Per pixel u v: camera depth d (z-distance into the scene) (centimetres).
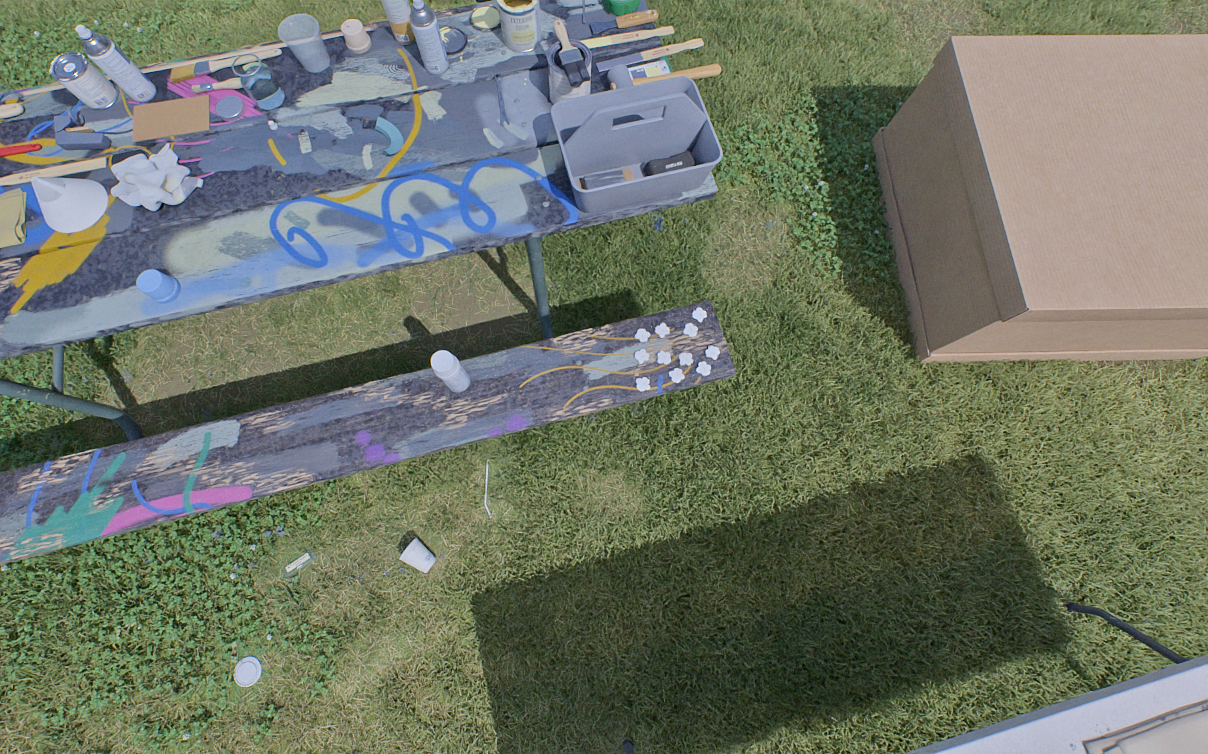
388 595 176.0
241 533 182.3
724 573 178.5
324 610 175.6
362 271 128.5
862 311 206.2
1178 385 200.6
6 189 133.2
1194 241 159.1
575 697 169.0
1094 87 174.1
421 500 186.0
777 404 191.8
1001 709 165.6
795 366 194.7
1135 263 156.2
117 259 128.0
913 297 201.3
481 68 145.5
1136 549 179.7
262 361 199.9
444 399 150.5
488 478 188.3
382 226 131.2
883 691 168.4
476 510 185.2
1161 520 183.3
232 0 249.1
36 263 127.5
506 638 173.7
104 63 129.2
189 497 142.1
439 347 202.2
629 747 159.3
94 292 125.5
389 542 181.9
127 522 140.2
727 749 162.1
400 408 149.6
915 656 170.8
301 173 135.4
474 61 146.2
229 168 135.6
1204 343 188.5
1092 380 198.6
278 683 169.4
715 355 154.1
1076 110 171.6
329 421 148.4
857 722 167.8
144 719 164.8
